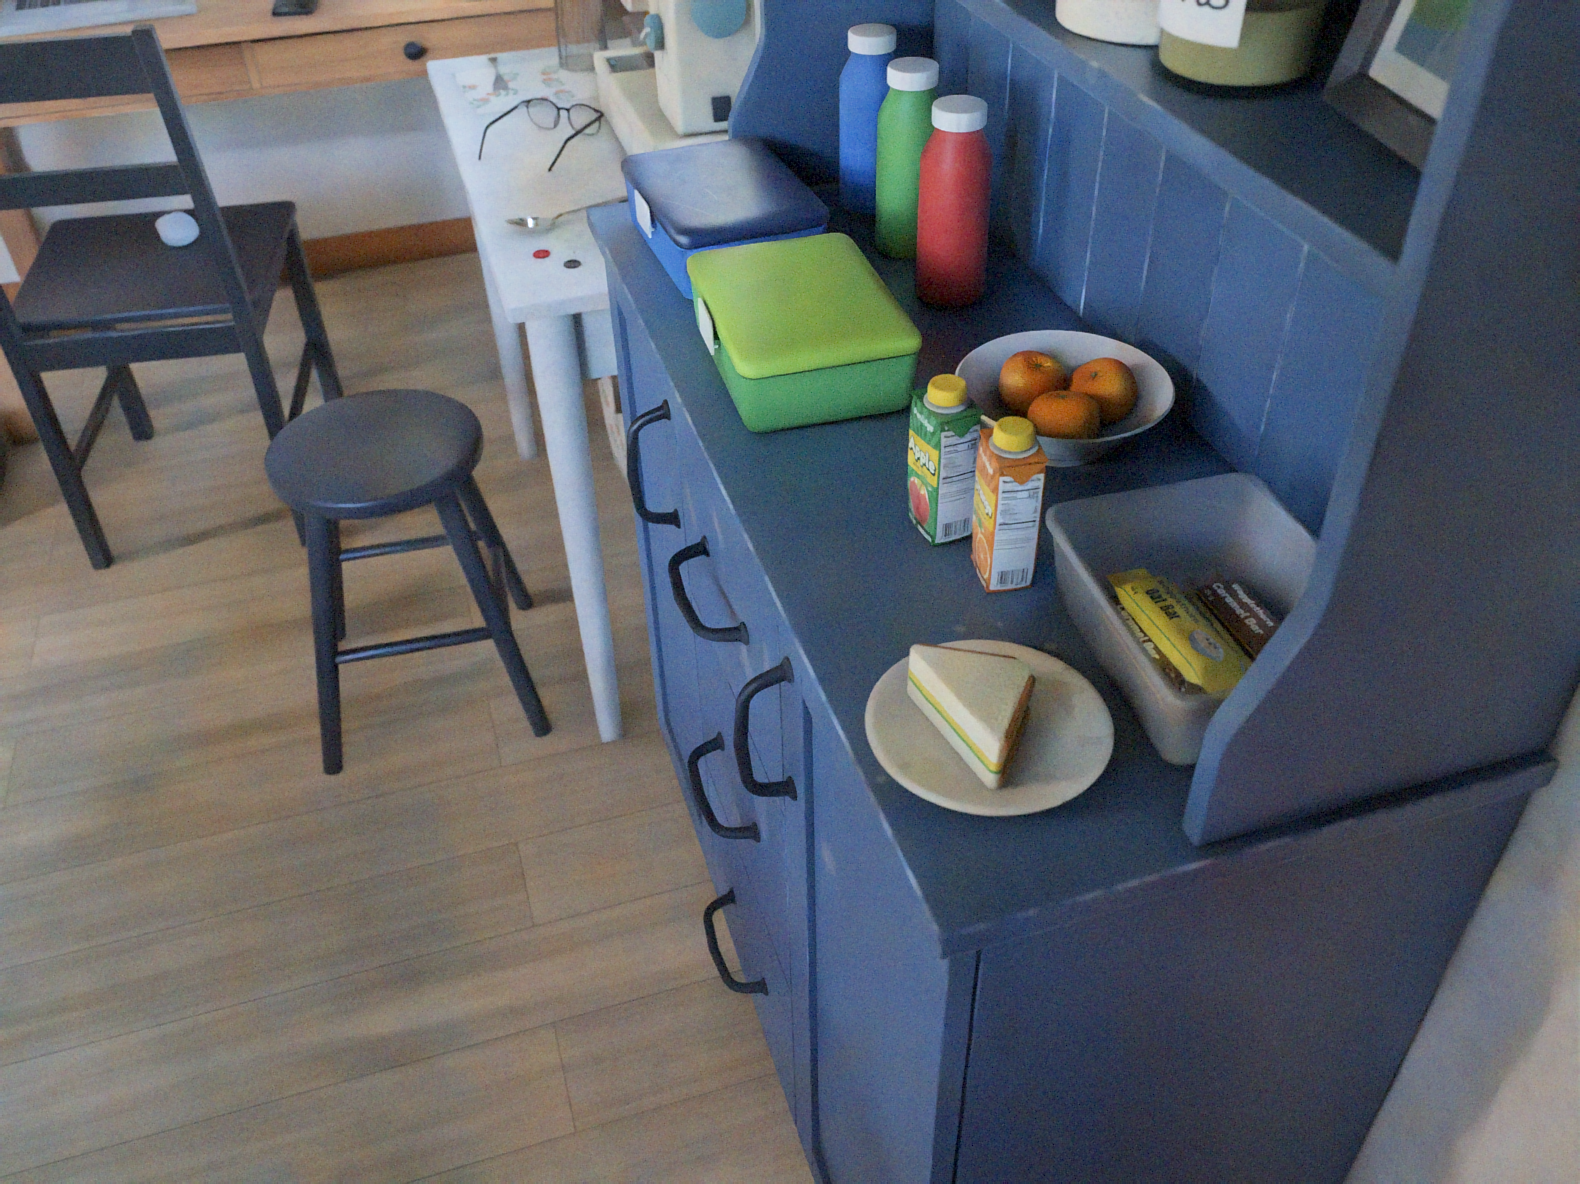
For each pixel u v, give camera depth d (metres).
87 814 1.924
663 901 1.786
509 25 2.509
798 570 0.958
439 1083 1.587
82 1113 1.566
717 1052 1.611
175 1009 1.672
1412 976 0.940
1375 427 0.598
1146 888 0.745
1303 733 0.720
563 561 2.359
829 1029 1.187
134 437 2.680
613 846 1.860
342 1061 1.612
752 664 1.133
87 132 2.918
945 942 0.717
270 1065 1.609
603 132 1.923
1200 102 0.722
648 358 1.329
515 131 1.933
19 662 2.180
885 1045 0.984
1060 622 0.909
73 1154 1.527
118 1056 1.623
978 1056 0.821
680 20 1.574
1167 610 0.849
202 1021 1.658
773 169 1.343
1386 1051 1.004
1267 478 1.006
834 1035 1.170
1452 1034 0.974
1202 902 0.792
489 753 2.002
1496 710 0.766
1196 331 1.057
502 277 1.572
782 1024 1.394
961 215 1.198
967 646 0.873
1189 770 0.802
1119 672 0.870
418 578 2.330
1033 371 1.061
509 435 2.679
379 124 3.093
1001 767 0.769
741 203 1.280
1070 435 1.016
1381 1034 0.983
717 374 1.173
